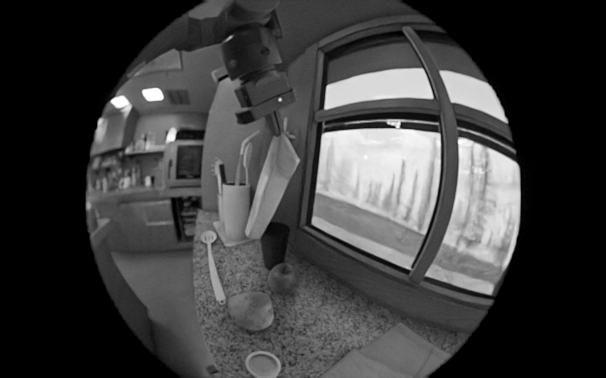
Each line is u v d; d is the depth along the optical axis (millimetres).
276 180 256
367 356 60
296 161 236
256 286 229
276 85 143
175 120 1020
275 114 192
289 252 388
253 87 124
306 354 86
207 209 593
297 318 163
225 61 76
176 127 1081
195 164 1423
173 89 509
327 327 143
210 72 568
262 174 229
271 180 233
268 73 116
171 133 710
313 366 61
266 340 105
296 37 220
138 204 544
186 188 1024
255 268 288
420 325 76
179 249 1061
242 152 436
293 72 368
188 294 571
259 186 226
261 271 282
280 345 100
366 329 124
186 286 639
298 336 123
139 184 726
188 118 1183
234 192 349
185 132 837
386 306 162
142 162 744
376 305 180
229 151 556
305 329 139
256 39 58
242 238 393
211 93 948
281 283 208
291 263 335
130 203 438
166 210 877
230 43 51
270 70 118
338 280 268
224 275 231
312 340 115
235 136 545
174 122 1020
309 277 285
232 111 504
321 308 190
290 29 176
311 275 293
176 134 759
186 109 1086
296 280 221
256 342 96
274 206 258
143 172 798
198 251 277
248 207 406
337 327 141
